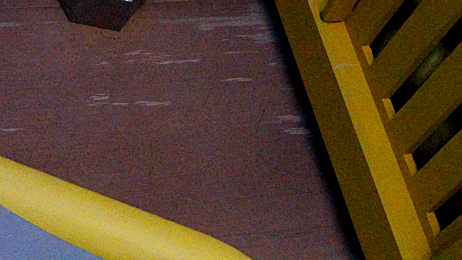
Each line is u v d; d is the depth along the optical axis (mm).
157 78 357
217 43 371
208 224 336
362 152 326
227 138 353
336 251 344
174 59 363
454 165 299
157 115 350
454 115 325
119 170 337
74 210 229
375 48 349
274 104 365
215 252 233
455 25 326
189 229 236
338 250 344
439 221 325
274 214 344
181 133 349
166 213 334
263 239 339
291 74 373
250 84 366
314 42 347
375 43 367
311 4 348
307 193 351
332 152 343
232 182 346
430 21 303
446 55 324
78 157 335
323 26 344
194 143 349
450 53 326
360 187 329
